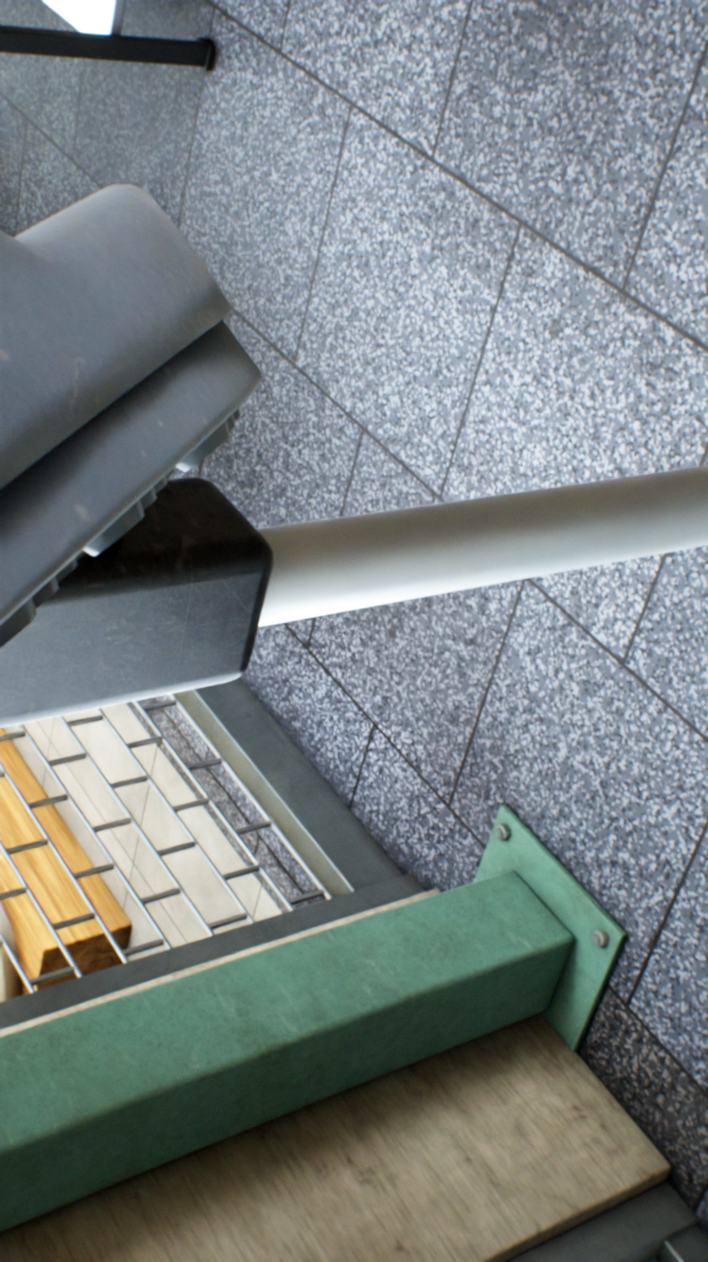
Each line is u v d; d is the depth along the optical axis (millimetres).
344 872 2427
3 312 57
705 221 1796
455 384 2186
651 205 1857
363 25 2240
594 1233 1982
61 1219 1796
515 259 2054
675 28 1796
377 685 2441
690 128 1796
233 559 661
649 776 1991
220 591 663
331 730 2565
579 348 1983
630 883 2048
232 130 2545
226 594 666
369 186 2280
